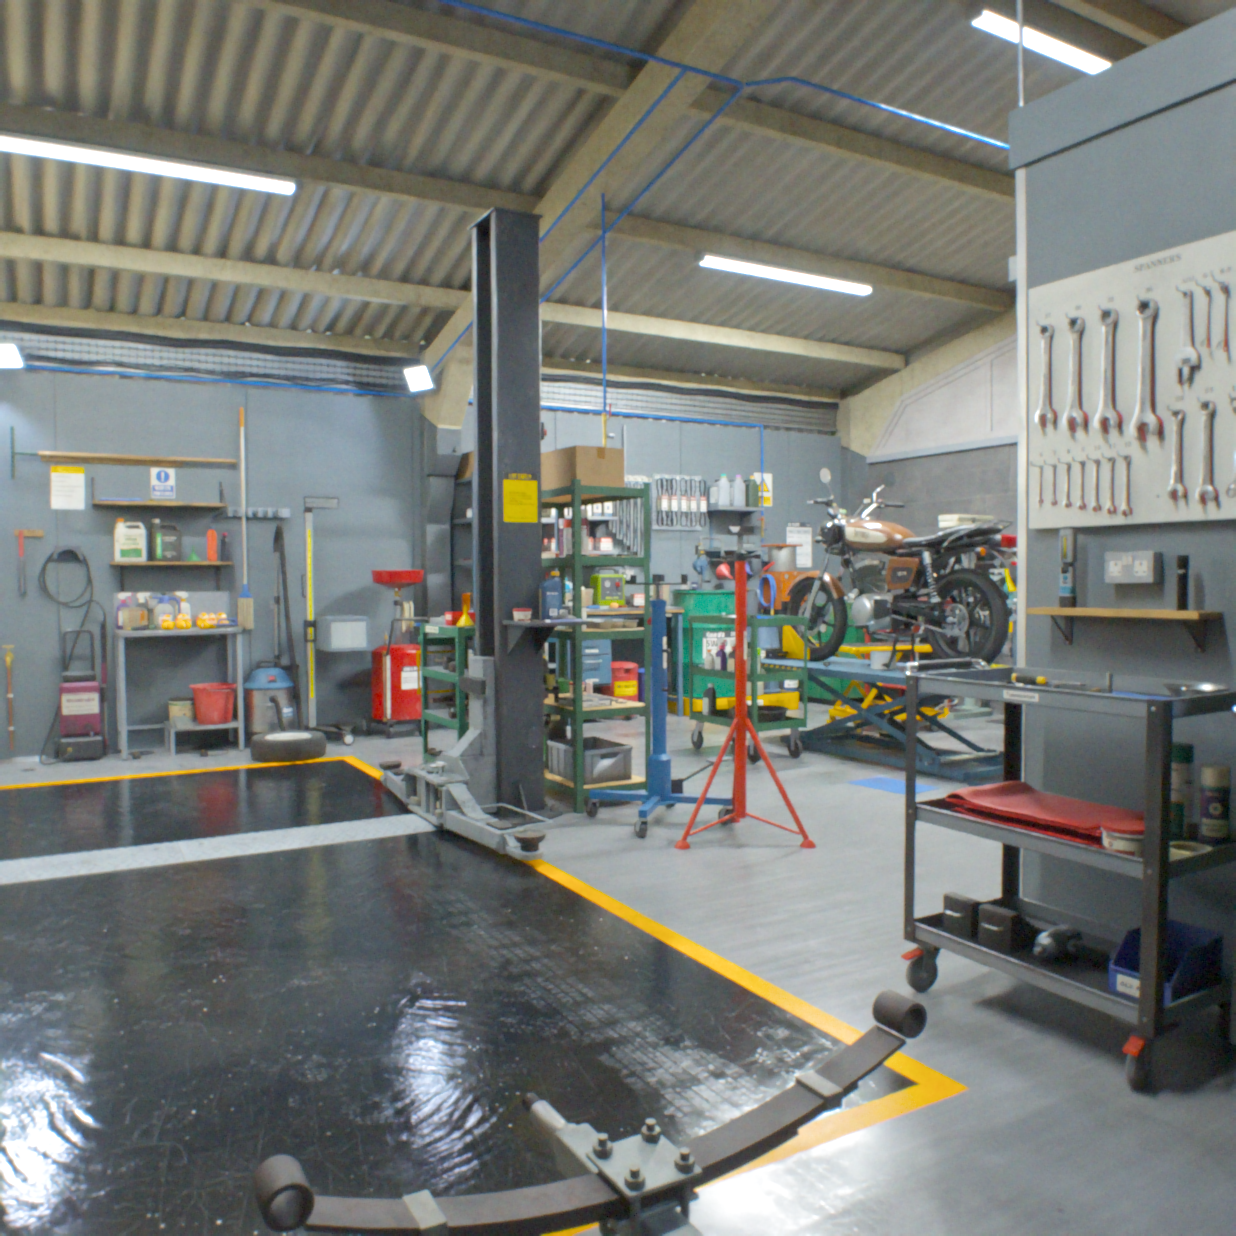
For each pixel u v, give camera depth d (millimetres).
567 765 5120
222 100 4877
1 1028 2503
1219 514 2532
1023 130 3020
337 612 7487
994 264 7604
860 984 2790
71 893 3629
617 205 6245
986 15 4616
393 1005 2673
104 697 6477
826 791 5360
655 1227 900
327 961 2987
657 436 8810
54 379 6528
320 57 4728
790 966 2930
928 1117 2082
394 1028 2533
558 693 5182
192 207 5715
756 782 5618
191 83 4737
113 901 3541
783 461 9501
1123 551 2801
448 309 7003
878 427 9394
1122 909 2824
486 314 4966
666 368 8898
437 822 4546
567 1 4529
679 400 8948
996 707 8308
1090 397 2844
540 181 5948
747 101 5333
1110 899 2857
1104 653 2861
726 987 2783
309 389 7430
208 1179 1869
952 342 8599
